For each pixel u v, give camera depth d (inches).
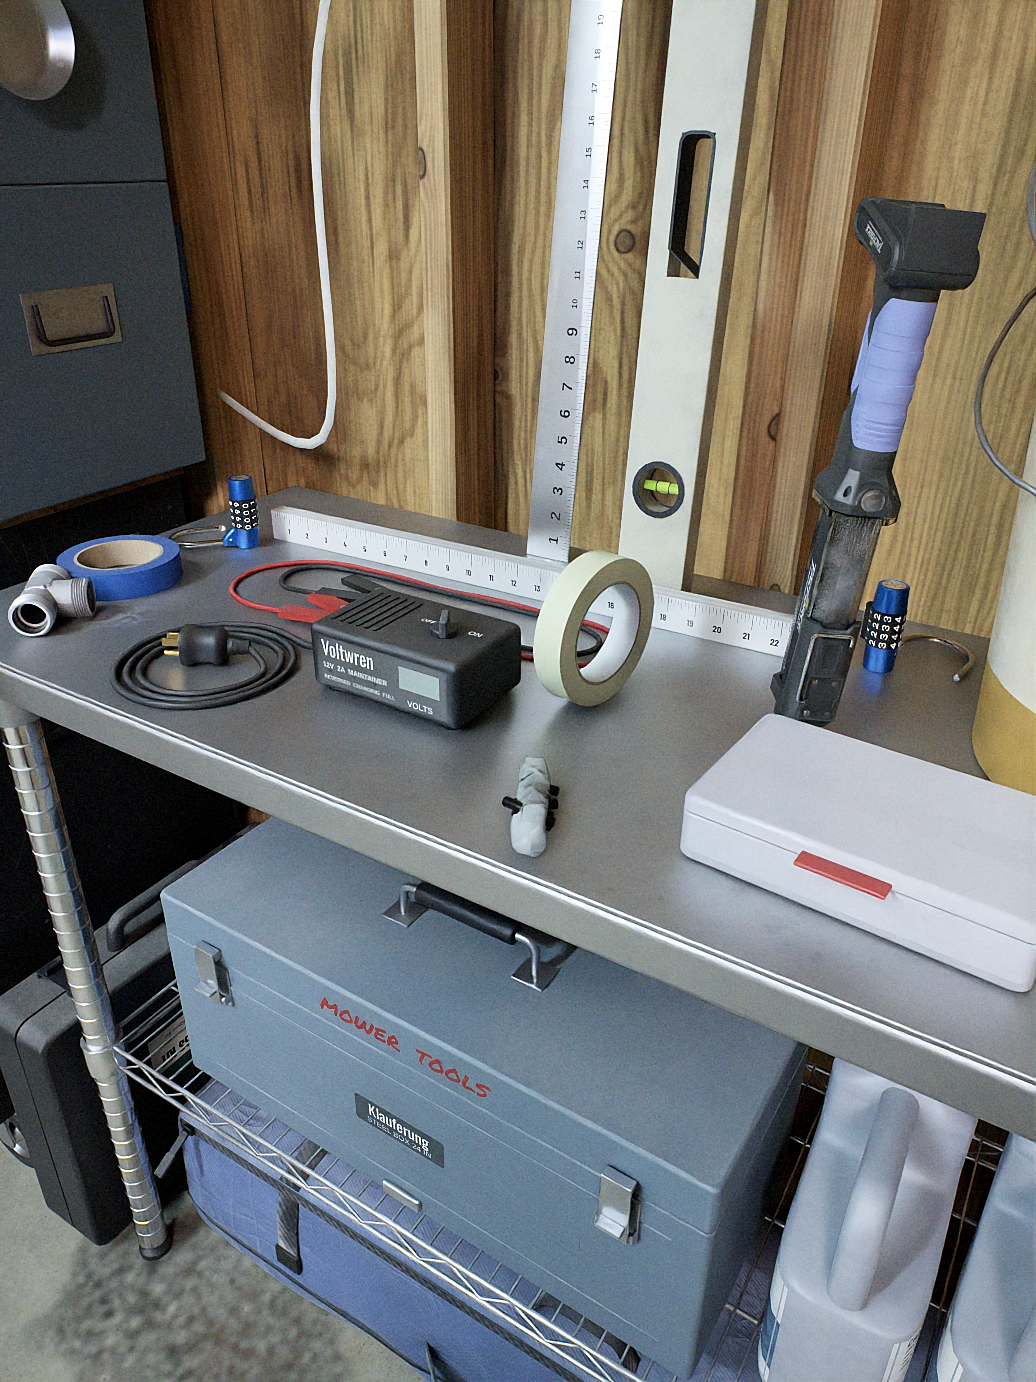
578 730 29.03
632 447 34.86
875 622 31.67
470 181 40.94
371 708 30.05
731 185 30.42
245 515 40.80
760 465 37.57
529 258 42.97
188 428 47.68
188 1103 49.86
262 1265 49.78
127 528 48.79
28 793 38.10
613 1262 32.32
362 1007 34.48
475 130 40.37
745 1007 21.29
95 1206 50.31
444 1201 36.66
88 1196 49.70
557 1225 33.24
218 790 28.66
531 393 45.55
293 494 48.39
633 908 22.25
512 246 43.16
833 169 32.36
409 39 41.90
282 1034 38.34
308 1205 45.40
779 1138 35.42
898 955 21.03
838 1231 30.55
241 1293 50.25
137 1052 50.03
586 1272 33.40
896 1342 28.46
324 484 54.58
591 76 34.69
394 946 36.83
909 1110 30.13
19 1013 46.25
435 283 41.84
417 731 28.89
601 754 27.89
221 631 32.16
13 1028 45.81
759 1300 41.40
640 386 33.99
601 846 24.22
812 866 21.23
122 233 42.15
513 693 30.96
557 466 39.68
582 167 35.76
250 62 46.42
